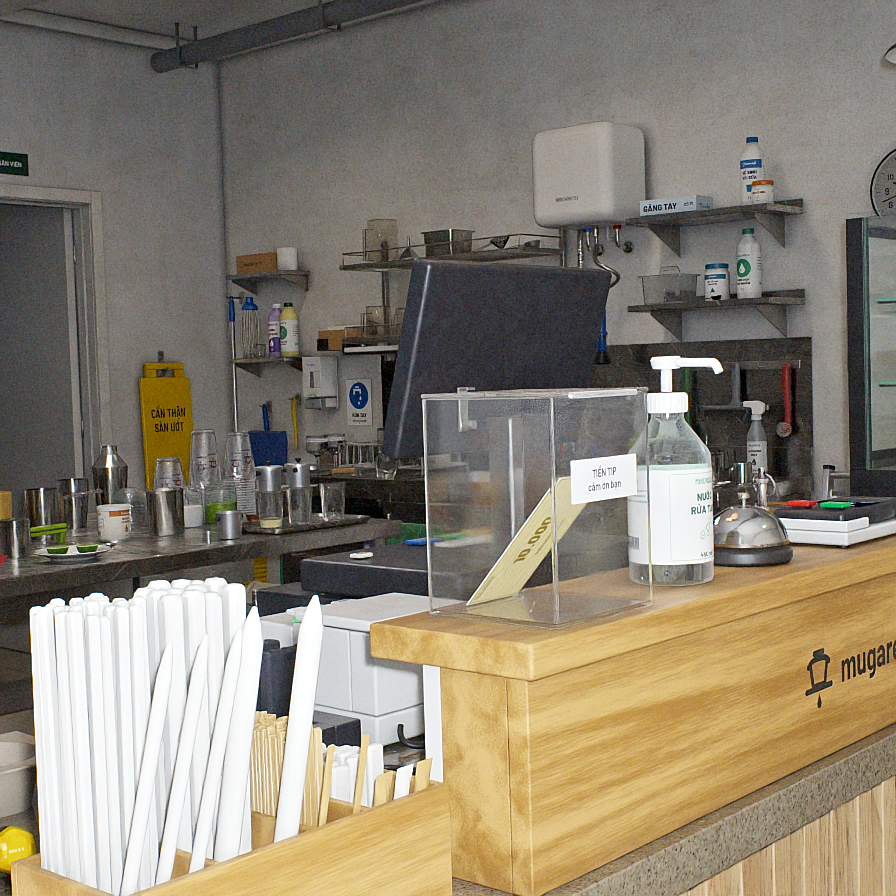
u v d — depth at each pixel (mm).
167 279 6416
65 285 6173
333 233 6179
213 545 3169
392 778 916
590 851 991
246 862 766
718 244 4918
